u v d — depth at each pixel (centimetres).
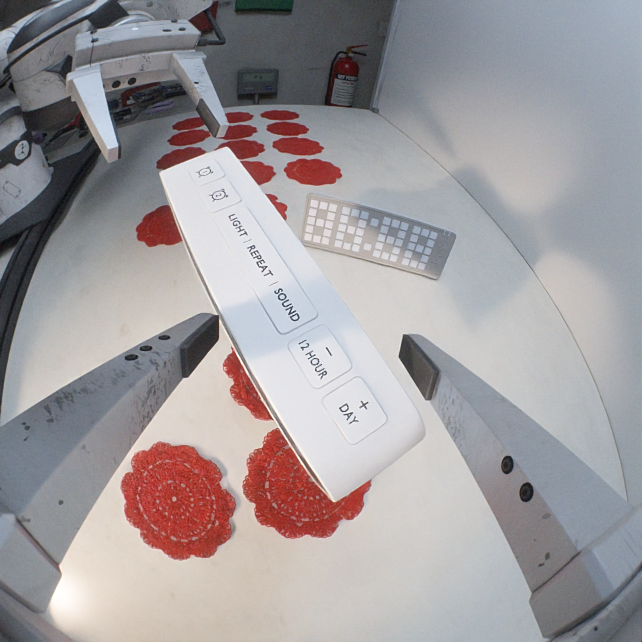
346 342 9.0
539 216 39.3
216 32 16.6
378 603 15.9
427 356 8.8
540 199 37.9
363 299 33.8
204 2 13.0
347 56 113.3
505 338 33.6
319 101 145.0
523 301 38.3
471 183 53.8
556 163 31.9
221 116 13.8
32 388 21.1
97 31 8.3
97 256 32.6
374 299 34.0
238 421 24.4
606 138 20.2
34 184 31.7
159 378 6.3
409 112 66.1
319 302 9.5
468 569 17.7
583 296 33.3
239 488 21.1
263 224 10.5
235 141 54.1
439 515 21.1
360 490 21.9
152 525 17.6
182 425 23.3
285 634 13.5
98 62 9.7
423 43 48.5
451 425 6.6
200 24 80.4
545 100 28.0
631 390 23.9
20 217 29.9
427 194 50.8
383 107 77.1
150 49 11.9
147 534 16.8
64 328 26.0
